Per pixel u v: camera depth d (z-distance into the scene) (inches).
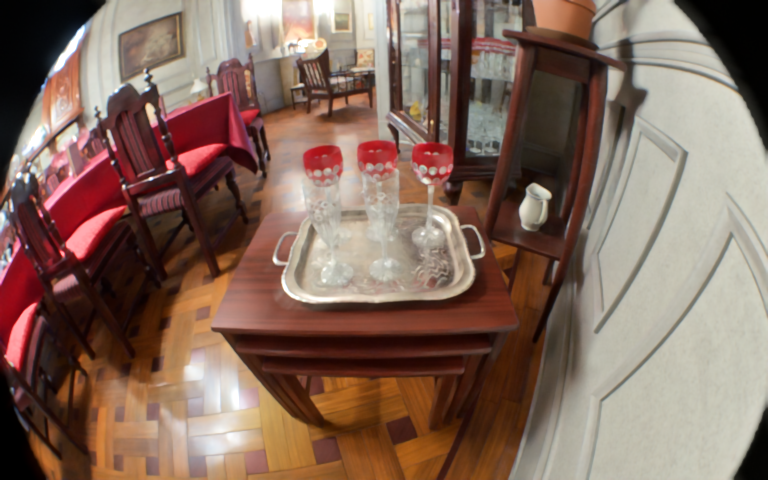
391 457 28.45
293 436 30.11
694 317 8.08
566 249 28.54
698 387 6.12
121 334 33.70
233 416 31.36
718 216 6.14
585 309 27.61
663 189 13.20
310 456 28.40
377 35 72.60
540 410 28.27
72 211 29.11
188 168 40.27
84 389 29.04
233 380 35.22
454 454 28.28
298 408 27.97
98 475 18.15
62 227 27.46
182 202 40.81
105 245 31.57
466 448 28.67
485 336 19.32
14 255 13.52
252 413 31.93
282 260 23.07
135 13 44.60
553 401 25.05
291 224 26.87
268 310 19.27
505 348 38.07
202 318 43.18
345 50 214.07
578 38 14.82
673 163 11.40
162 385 33.35
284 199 70.74
